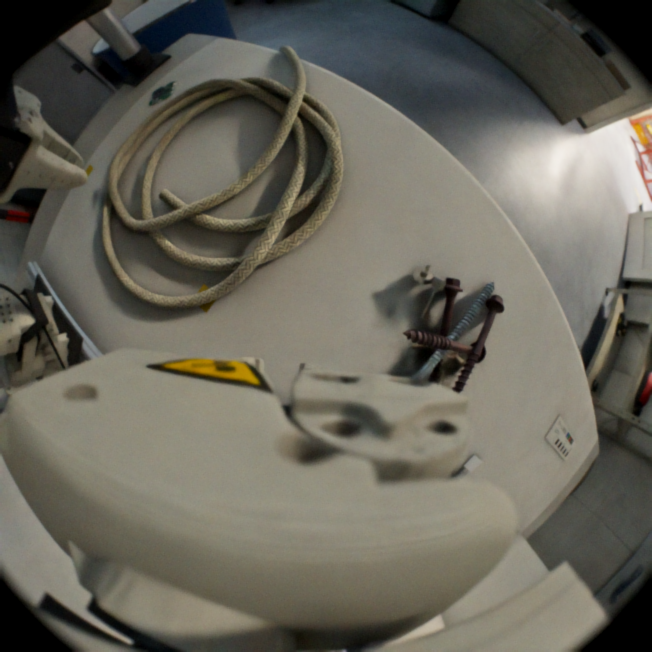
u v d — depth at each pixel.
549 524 0.697
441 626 0.153
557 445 0.246
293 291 0.200
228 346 0.205
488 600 0.164
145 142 0.167
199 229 0.188
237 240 0.192
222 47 0.145
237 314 0.201
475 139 0.807
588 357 1.015
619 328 0.816
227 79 0.143
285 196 0.170
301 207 0.182
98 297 0.191
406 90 0.759
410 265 0.200
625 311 0.913
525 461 0.246
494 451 0.236
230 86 0.149
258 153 0.180
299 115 0.175
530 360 0.220
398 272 0.201
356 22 0.635
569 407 0.238
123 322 0.196
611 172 0.795
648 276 0.625
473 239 0.199
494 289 0.206
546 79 0.498
